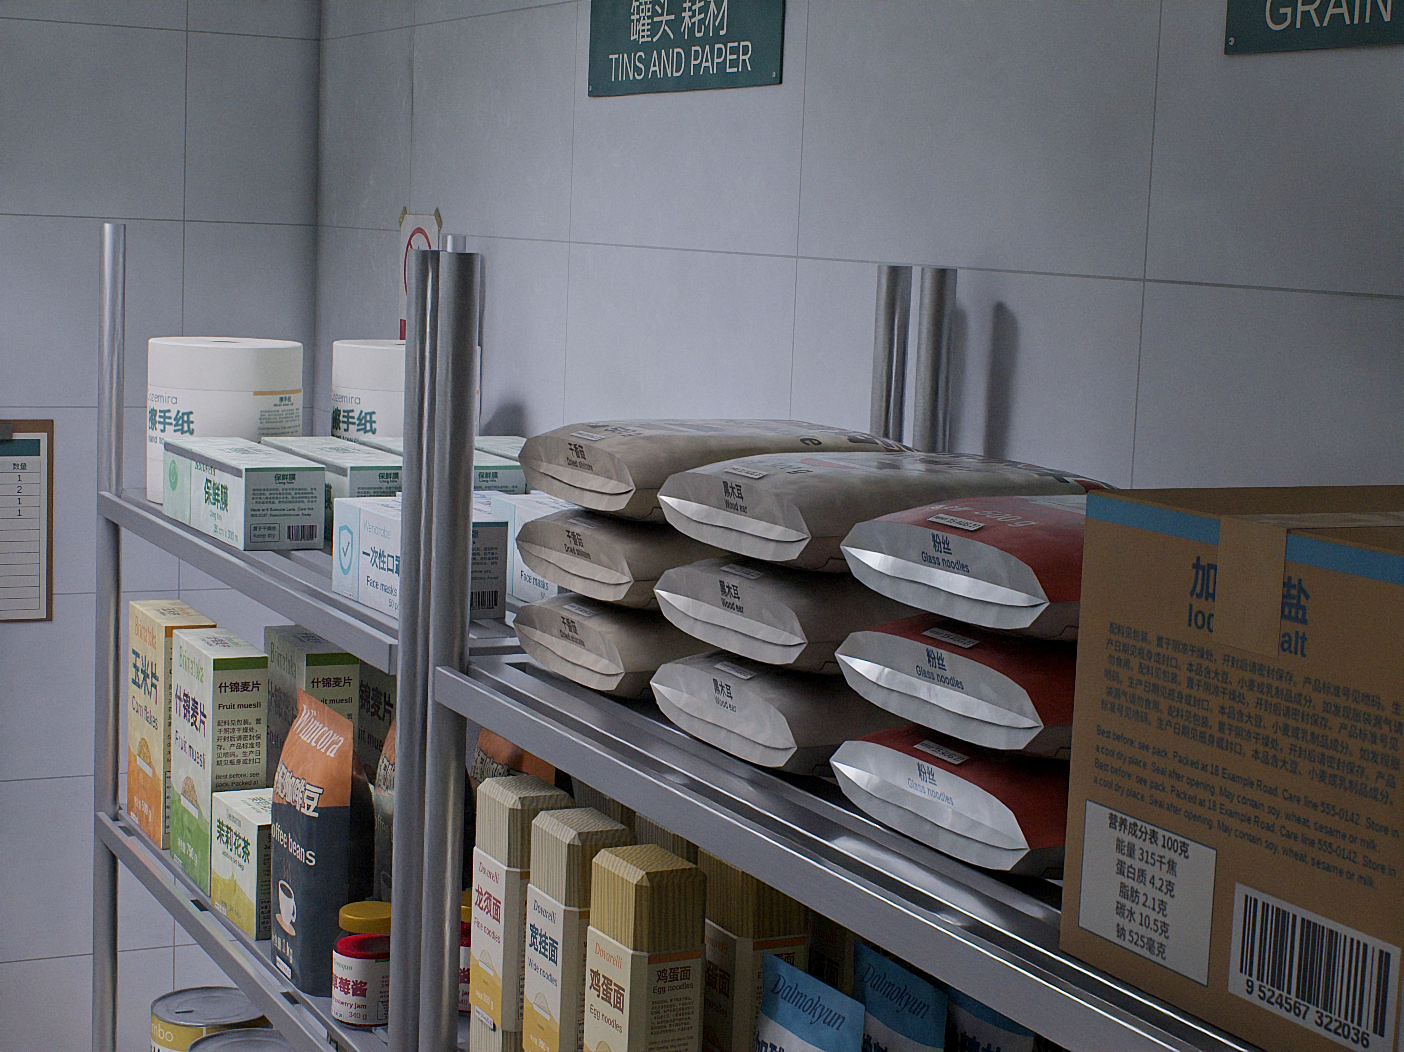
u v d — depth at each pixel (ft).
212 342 9.882
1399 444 5.750
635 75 9.467
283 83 12.973
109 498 10.048
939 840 4.743
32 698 12.799
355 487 8.795
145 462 12.906
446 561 6.621
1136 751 4.001
